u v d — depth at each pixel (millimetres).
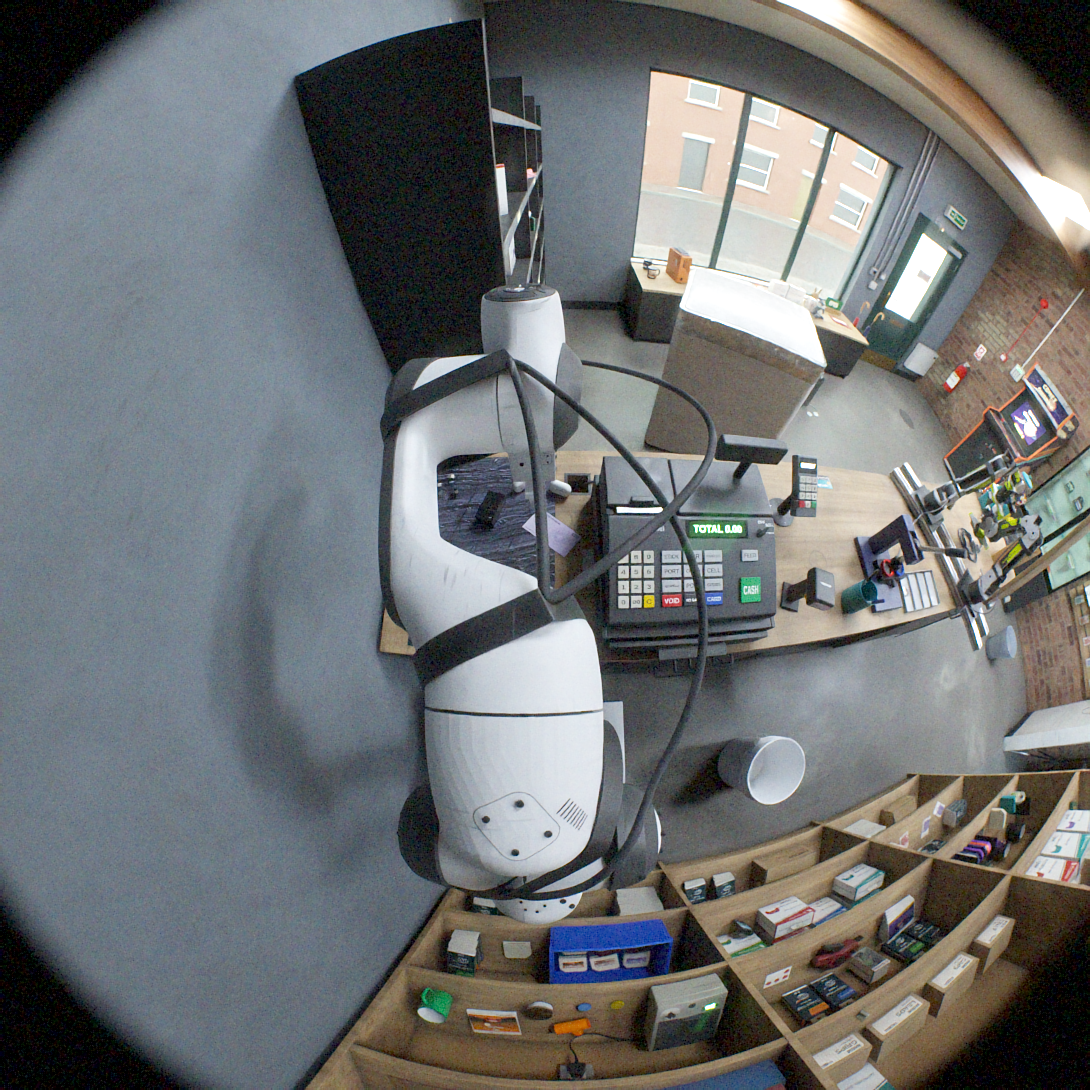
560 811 144
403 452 255
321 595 599
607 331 2799
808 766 1330
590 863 159
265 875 243
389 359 815
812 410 2437
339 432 649
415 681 1045
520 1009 331
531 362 271
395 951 439
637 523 715
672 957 614
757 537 709
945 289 1561
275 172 227
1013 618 1463
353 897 419
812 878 704
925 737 1246
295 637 506
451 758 152
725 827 1238
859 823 999
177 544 266
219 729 288
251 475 405
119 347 131
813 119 806
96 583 141
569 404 263
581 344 2702
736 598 694
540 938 698
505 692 161
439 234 519
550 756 152
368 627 782
